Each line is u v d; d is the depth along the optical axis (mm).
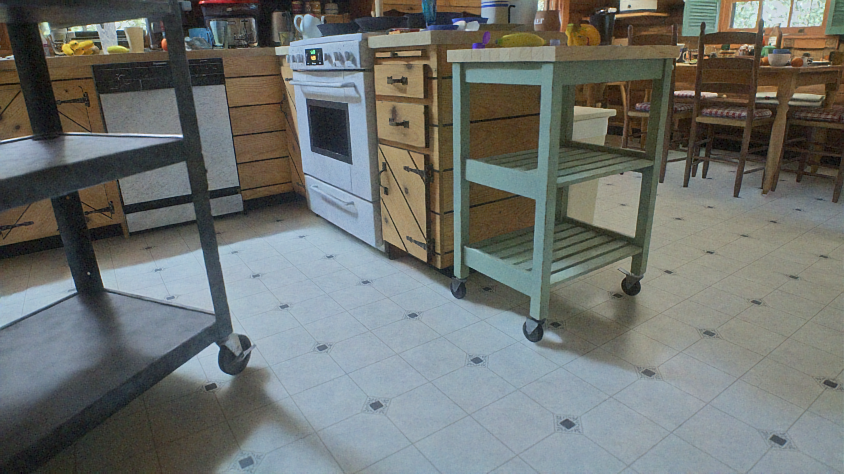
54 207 1395
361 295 1853
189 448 1130
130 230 2508
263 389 1336
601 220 2581
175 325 1285
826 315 1589
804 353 1395
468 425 1183
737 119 2847
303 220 2735
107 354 1160
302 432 1176
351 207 2246
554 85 1225
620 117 5076
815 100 3374
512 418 1200
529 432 1153
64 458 1100
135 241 2497
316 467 1071
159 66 2355
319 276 2026
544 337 1540
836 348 1409
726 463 1033
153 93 2388
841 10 3291
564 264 1568
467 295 1827
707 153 3294
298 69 2357
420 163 1736
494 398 1274
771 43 3171
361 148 2032
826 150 3641
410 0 3326
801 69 2545
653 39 3028
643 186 1625
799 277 1865
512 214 1958
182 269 2135
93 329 1273
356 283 1953
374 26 1976
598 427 1158
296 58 2312
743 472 1007
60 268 2184
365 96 1919
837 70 3019
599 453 1081
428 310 1729
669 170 3605
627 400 1244
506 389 1307
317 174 2487
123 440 1156
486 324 1626
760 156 4009
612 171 1461
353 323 1659
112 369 1101
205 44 2562
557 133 1278
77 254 1475
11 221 2197
